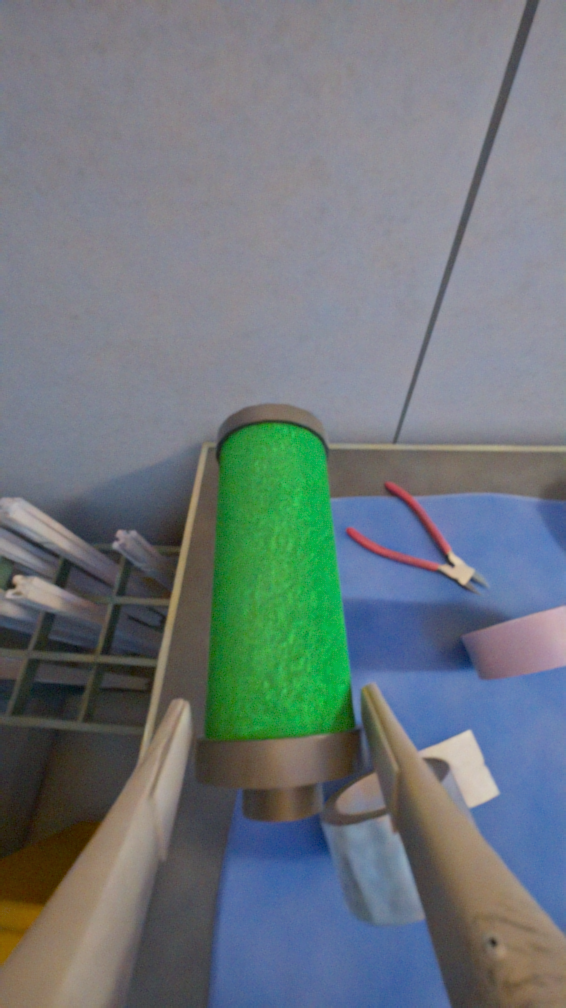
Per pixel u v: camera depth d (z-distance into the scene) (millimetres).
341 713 94
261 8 167
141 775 73
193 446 506
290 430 130
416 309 299
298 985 264
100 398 424
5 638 908
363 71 183
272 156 215
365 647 361
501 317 301
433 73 182
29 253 275
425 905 61
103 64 185
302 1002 261
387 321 311
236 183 228
